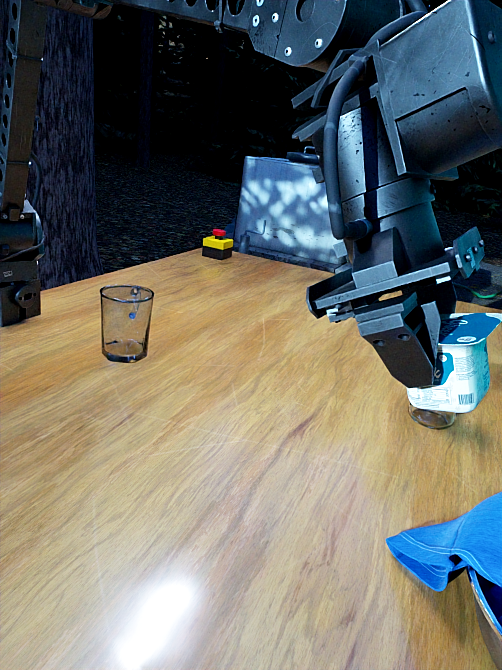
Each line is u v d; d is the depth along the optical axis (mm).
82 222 2903
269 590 413
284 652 365
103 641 355
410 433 681
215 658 354
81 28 2570
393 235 284
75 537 438
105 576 405
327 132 251
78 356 767
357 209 298
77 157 2754
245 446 600
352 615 402
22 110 685
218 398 702
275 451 599
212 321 989
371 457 614
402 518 518
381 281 277
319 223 3006
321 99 312
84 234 2941
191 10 391
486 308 1365
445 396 310
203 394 707
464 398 304
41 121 2602
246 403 699
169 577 412
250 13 329
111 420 615
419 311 292
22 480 497
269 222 3136
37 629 358
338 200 256
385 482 571
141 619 374
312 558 451
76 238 2893
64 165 2717
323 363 866
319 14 292
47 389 664
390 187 290
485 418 753
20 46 633
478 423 735
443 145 263
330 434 652
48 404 631
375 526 501
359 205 297
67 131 2669
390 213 291
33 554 416
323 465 585
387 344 281
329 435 649
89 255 3013
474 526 419
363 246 291
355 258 289
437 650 384
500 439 699
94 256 3055
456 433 699
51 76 2549
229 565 431
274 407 699
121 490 501
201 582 411
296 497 526
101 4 560
